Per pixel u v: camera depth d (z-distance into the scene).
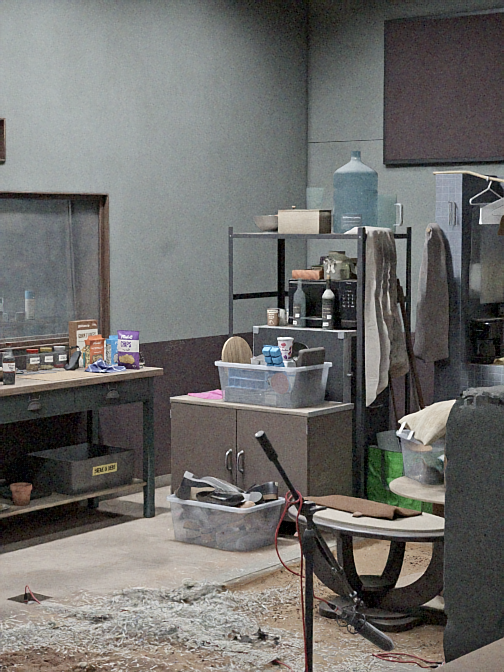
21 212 9.189
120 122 8.603
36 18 7.997
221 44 9.349
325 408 7.610
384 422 8.250
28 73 7.970
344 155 10.007
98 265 8.585
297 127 10.093
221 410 7.820
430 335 8.488
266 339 8.200
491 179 8.430
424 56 9.477
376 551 7.489
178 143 9.050
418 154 9.560
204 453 7.921
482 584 5.248
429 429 6.292
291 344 7.751
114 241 8.615
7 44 7.832
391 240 7.975
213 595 6.457
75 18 8.246
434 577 5.984
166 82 8.925
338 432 7.692
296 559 7.168
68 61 8.219
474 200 8.612
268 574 6.915
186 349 9.217
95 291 8.653
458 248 8.523
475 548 5.254
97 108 8.435
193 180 9.190
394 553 6.332
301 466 7.494
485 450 5.202
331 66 10.025
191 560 7.135
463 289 8.559
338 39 9.971
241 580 6.759
